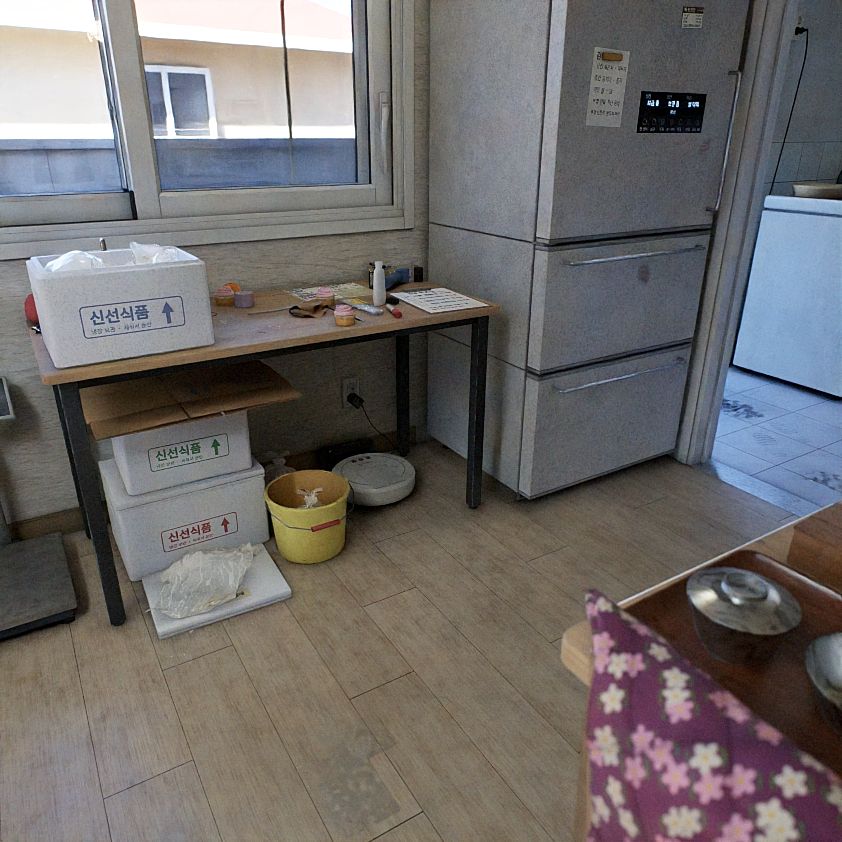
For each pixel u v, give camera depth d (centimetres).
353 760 144.2
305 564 210.0
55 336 151.1
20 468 212.2
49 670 168.5
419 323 197.8
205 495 203.9
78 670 168.7
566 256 206.9
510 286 221.0
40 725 152.8
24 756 145.2
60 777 140.5
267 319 196.3
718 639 67.6
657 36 196.6
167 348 165.4
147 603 192.6
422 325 198.6
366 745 147.8
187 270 161.9
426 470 268.7
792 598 68.8
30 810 133.6
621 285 223.8
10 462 210.1
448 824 130.9
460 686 163.7
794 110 349.2
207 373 217.1
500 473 247.9
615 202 209.9
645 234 227.7
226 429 202.4
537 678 166.1
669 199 222.0
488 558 213.0
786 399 340.8
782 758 40.5
